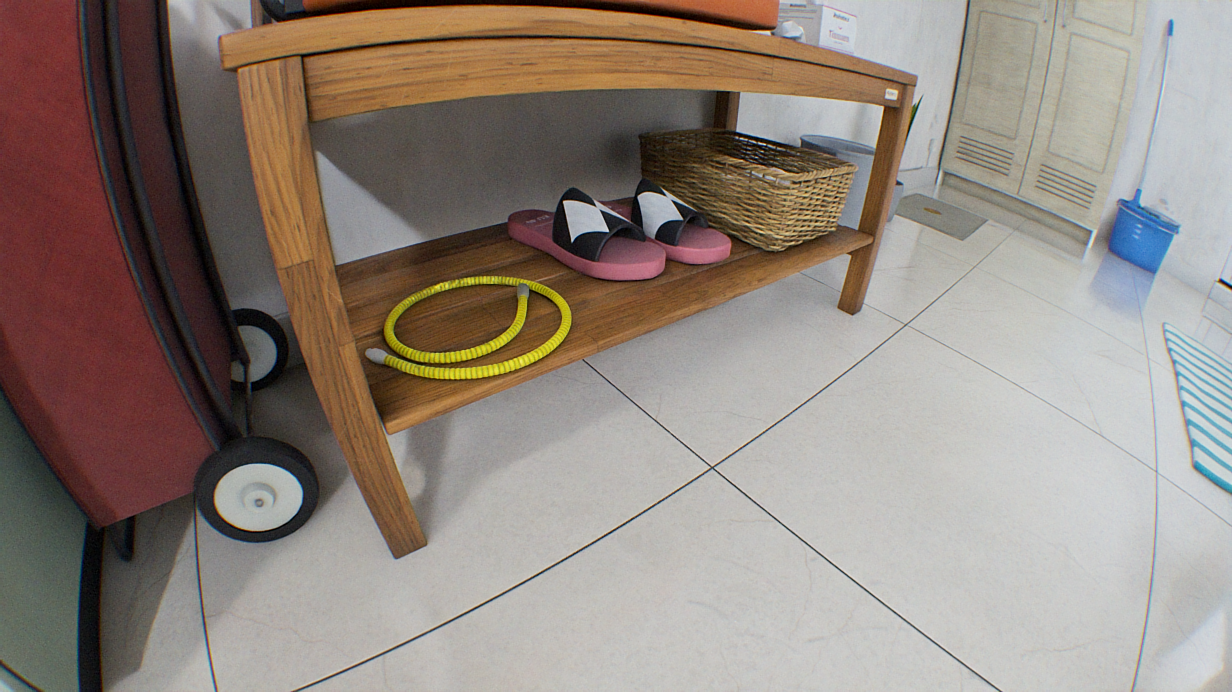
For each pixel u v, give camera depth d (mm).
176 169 424
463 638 380
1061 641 336
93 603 277
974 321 942
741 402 690
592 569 456
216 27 419
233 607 352
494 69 305
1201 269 1414
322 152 603
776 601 427
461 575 437
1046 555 435
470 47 286
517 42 305
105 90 206
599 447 604
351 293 558
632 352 785
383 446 376
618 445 609
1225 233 1242
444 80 287
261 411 602
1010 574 423
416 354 442
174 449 331
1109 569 395
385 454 381
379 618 383
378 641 363
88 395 256
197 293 442
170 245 365
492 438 606
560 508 520
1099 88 1365
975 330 907
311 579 403
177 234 398
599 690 350
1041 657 327
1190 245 1445
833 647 380
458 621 394
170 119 386
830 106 1340
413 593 412
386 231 726
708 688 353
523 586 434
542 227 688
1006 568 431
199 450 350
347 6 244
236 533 392
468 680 346
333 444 568
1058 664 314
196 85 438
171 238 372
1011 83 1708
